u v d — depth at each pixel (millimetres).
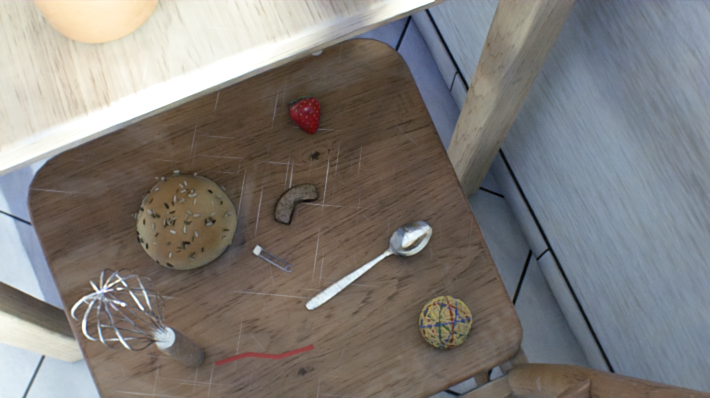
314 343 748
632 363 1033
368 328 752
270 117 814
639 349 993
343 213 785
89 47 504
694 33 631
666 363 930
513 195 1210
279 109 816
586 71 839
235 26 509
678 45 659
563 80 902
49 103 493
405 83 825
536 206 1155
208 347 746
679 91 685
